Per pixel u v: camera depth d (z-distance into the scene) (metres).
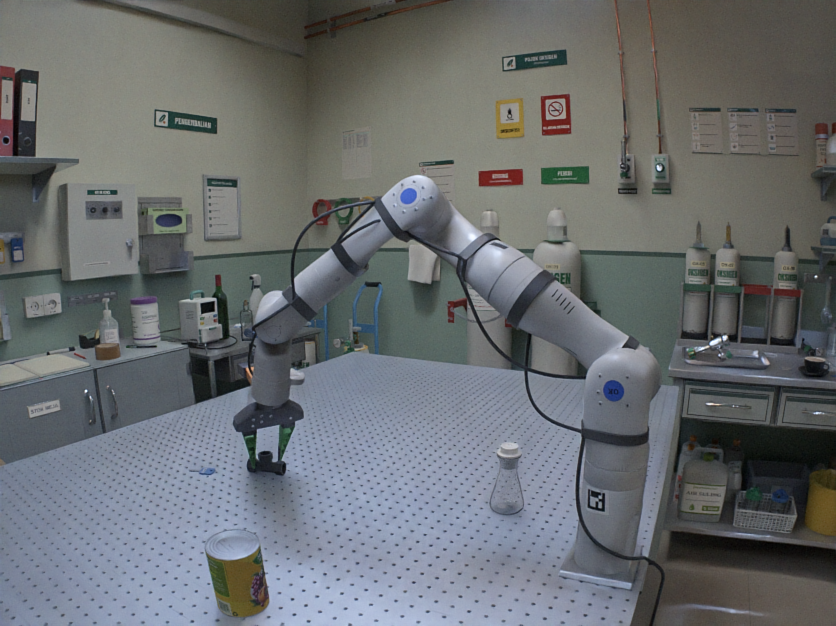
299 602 0.657
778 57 1.824
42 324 1.853
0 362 1.673
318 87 3.104
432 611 0.642
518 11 2.412
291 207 3.134
